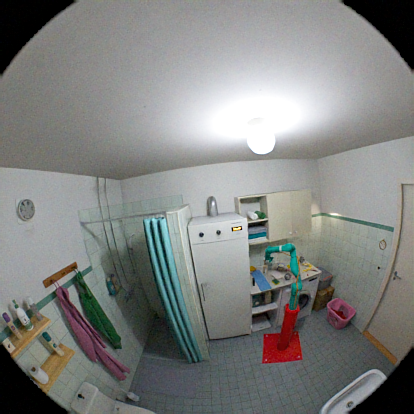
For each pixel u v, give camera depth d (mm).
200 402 643
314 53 193
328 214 1936
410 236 494
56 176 809
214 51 254
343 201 1577
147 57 236
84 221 1160
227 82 406
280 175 2041
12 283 247
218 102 544
